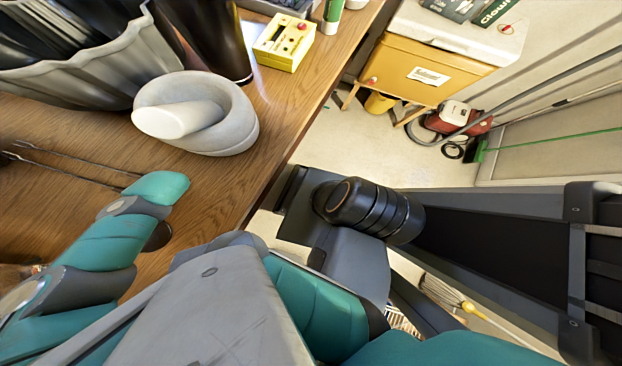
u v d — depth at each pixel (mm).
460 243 228
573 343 124
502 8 534
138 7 206
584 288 130
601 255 132
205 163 211
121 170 197
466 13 559
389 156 1209
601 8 591
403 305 199
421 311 180
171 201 70
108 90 165
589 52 711
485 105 1130
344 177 423
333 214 202
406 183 1169
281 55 223
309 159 1159
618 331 114
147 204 61
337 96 1297
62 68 132
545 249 157
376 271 163
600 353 116
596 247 135
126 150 208
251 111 154
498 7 535
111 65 147
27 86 137
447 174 1209
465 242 223
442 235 257
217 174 209
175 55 191
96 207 190
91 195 193
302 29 234
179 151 213
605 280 126
